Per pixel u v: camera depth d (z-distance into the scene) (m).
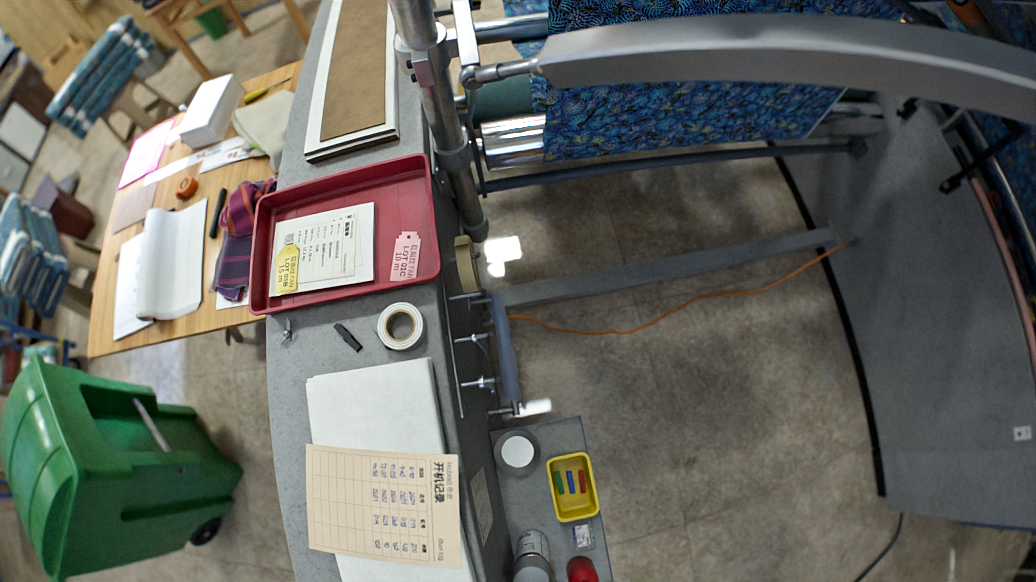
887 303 1.011
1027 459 0.395
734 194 1.481
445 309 0.577
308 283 0.536
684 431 1.178
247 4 2.046
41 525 0.302
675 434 1.176
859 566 0.928
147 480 0.668
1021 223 0.467
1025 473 0.390
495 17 1.894
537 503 0.734
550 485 0.704
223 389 1.226
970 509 0.561
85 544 0.420
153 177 0.791
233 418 1.189
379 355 0.509
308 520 0.393
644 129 0.759
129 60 1.293
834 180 1.186
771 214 1.449
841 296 1.271
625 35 0.305
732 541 1.033
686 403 1.209
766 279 1.353
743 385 1.221
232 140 0.811
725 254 1.218
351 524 0.394
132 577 0.870
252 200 0.684
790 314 1.303
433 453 0.429
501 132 0.762
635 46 0.294
